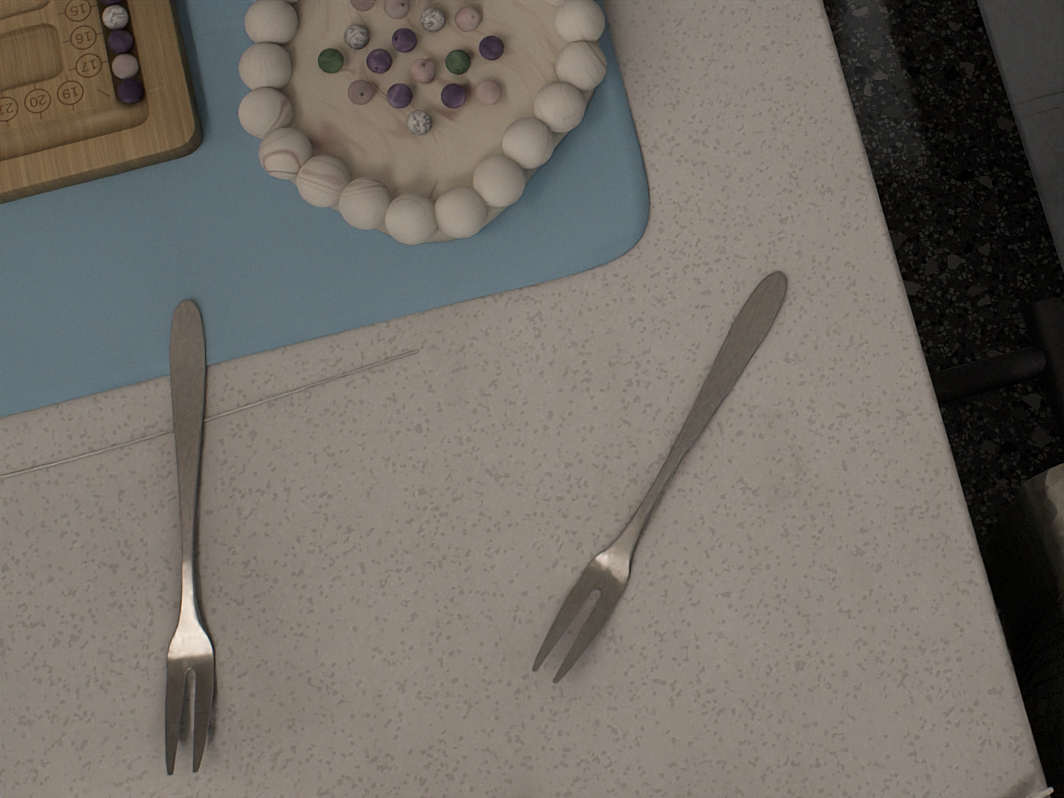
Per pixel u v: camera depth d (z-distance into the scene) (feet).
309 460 2.039
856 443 2.071
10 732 1.946
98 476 2.024
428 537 2.021
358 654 1.984
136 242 2.095
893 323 2.111
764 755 1.973
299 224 2.110
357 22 2.157
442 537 2.022
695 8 2.209
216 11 2.177
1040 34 4.607
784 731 1.980
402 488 2.035
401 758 1.956
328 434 2.048
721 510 2.043
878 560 2.035
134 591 1.992
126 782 1.937
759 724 1.981
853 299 2.117
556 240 2.117
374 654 1.984
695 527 2.037
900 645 2.011
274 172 2.076
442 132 2.124
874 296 2.119
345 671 1.978
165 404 2.049
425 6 2.166
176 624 1.984
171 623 1.984
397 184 2.104
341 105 2.127
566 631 2.000
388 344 2.079
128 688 1.964
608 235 2.122
